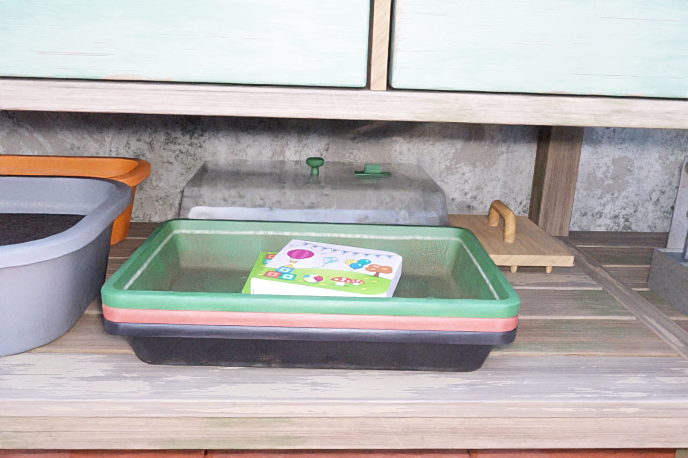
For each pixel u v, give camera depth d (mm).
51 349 605
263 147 1029
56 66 442
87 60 441
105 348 610
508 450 681
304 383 561
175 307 534
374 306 537
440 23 446
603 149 1058
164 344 564
